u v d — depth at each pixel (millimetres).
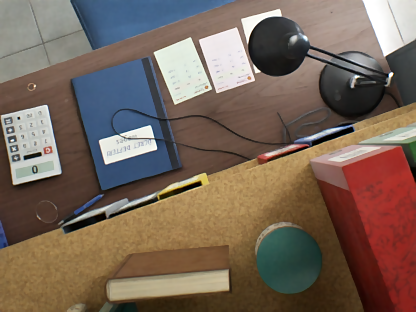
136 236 1293
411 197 939
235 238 1289
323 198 1289
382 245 933
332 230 1287
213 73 2193
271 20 1837
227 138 2172
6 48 2973
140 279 1058
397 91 2178
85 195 2161
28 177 2143
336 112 2175
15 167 2155
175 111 2184
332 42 2198
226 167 2163
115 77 2178
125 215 1297
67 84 2199
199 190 1299
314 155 1303
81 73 2202
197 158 2167
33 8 2989
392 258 931
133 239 1292
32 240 1688
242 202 1296
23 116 2174
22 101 2196
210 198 1297
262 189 1298
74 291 1284
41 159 2158
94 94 2174
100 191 2162
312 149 1304
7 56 2969
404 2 2964
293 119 2175
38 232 2152
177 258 1181
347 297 1274
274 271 1183
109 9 2515
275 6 2213
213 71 2193
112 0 2516
